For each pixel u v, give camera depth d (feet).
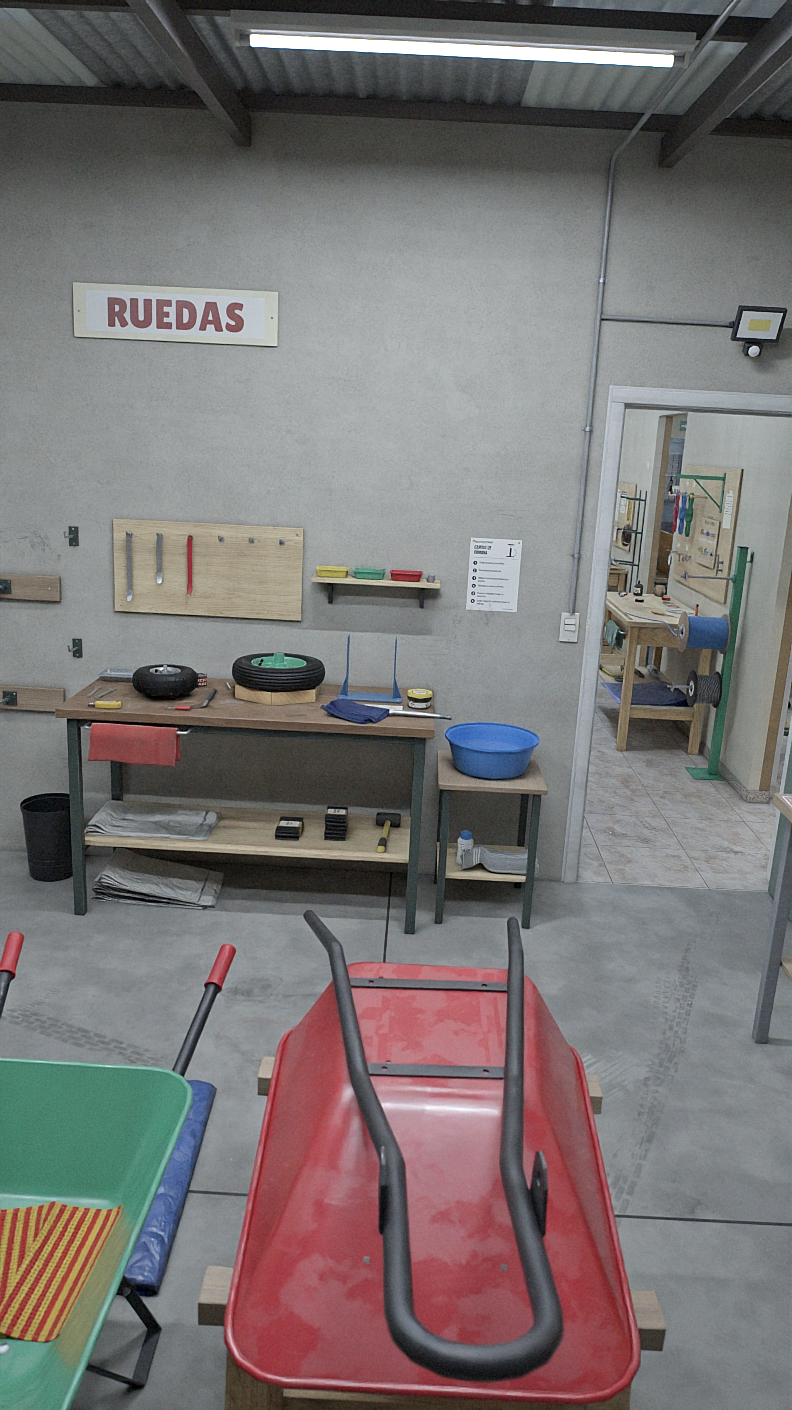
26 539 13.188
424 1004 5.995
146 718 11.739
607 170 11.900
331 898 13.375
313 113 11.534
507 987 6.123
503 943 12.392
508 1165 4.159
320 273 12.267
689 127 10.481
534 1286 3.399
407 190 12.004
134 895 12.908
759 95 10.620
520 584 13.205
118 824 12.892
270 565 13.148
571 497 12.901
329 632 13.426
